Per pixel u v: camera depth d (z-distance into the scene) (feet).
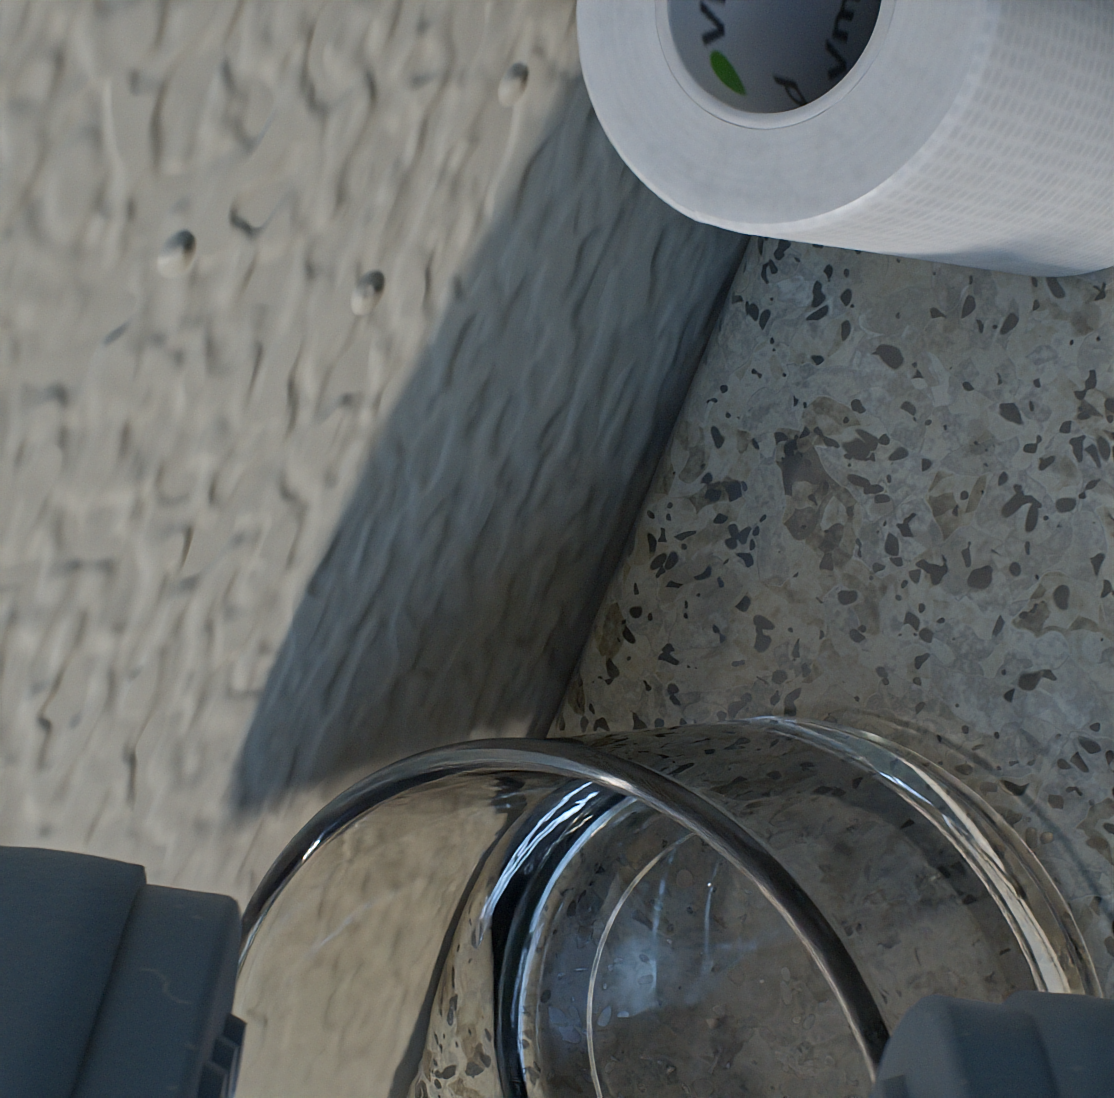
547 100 0.882
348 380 0.864
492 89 0.852
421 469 0.929
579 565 1.066
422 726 1.022
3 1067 0.223
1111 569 0.928
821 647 0.996
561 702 1.076
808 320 0.994
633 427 1.047
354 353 0.859
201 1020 0.239
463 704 1.041
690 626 1.029
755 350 1.008
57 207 0.709
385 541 0.932
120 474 0.788
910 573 0.973
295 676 0.926
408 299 0.870
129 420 0.779
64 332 0.736
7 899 0.249
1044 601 0.943
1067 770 0.940
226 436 0.823
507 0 0.835
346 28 0.774
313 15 0.759
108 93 0.704
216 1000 0.245
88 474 0.775
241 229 0.779
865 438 0.982
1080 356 0.932
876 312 0.978
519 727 1.092
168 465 0.805
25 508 0.759
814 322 0.993
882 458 0.978
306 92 0.773
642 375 1.032
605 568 1.087
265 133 0.767
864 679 0.986
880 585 0.981
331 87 0.782
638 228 0.974
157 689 0.859
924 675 0.972
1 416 0.731
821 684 0.996
